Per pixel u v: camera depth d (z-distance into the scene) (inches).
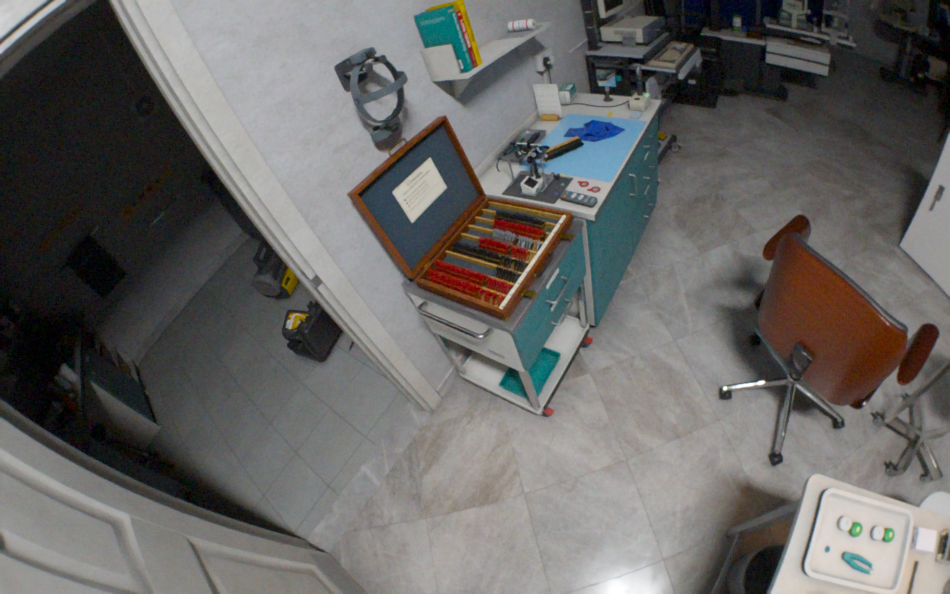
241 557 36.87
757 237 77.12
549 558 50.96
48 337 80.52
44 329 78.19
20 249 69.40
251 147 32.66
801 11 82.02
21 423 19.56
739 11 123.70
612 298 79.00
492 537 55.48
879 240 63.89
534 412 62.87
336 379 85.67
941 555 12.26
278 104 33.81
